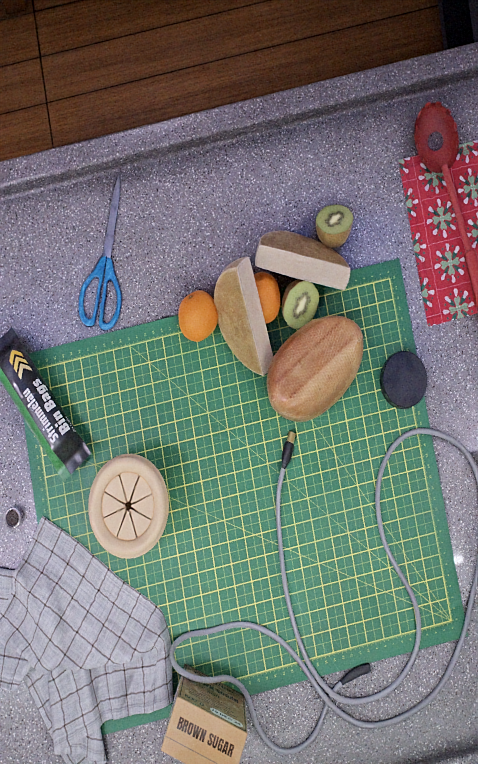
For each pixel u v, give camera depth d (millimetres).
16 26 1987
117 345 975
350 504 956
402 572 948
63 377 971
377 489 951
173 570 948
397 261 985
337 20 1989
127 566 949
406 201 995
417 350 977
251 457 962
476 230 991
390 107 1008
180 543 951
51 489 958
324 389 896
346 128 1005
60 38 1984
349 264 988
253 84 1972
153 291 984
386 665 940
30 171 968
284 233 959
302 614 943
